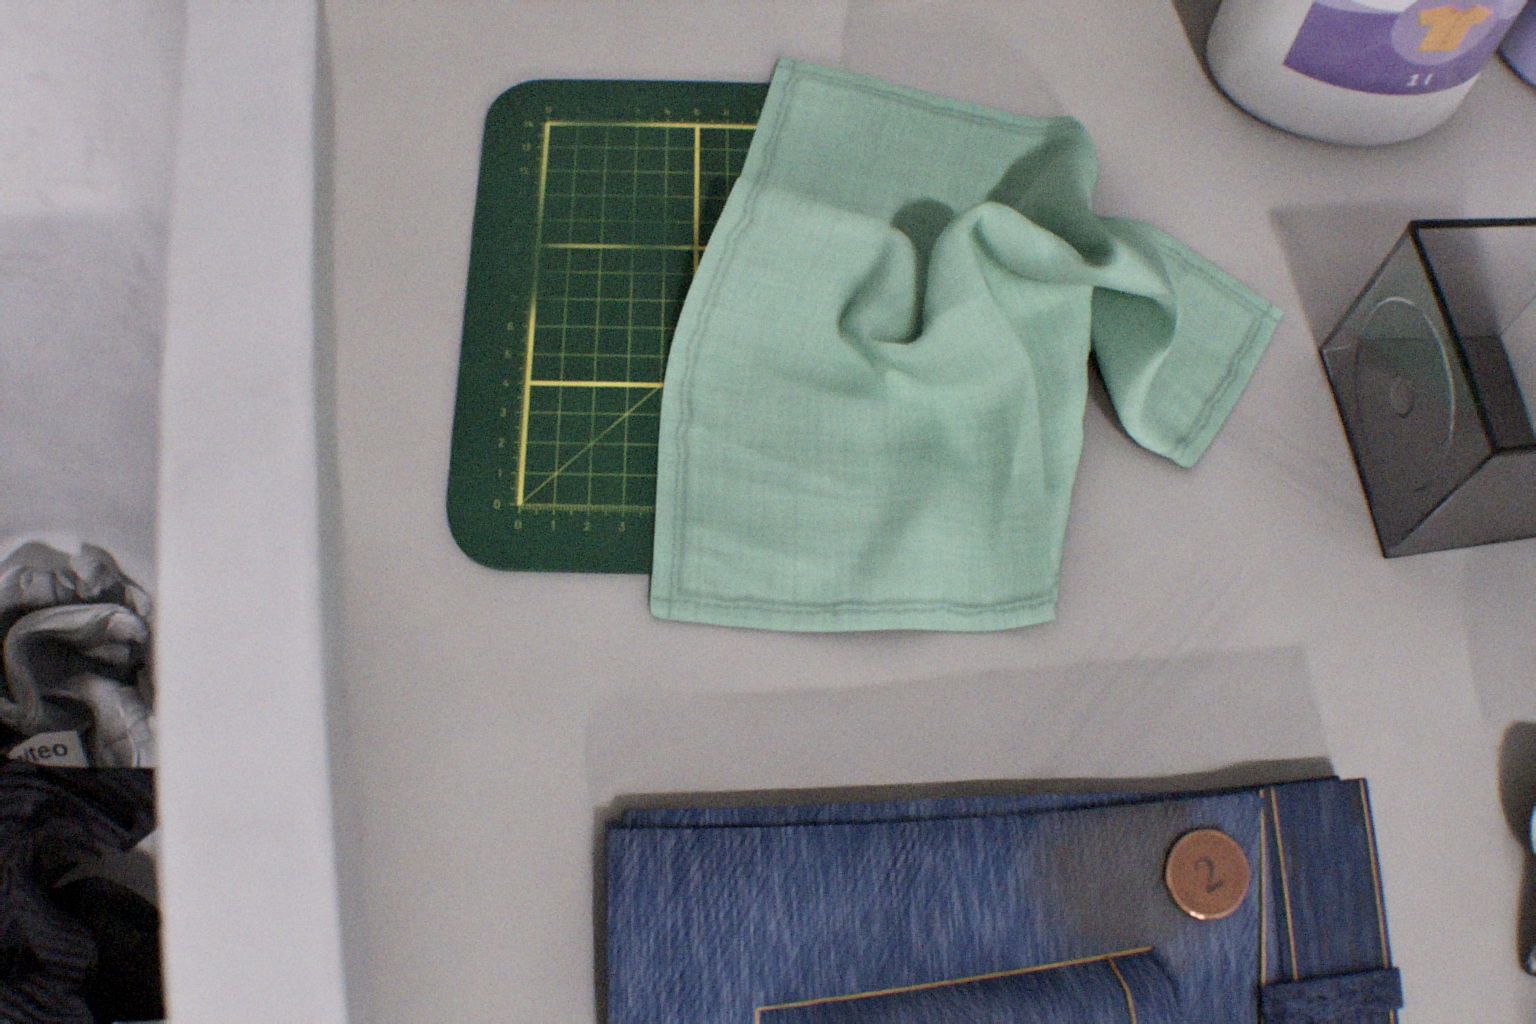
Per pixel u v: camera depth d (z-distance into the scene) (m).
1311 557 0.428
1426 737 0.405
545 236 0.467
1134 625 0.420
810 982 0.360
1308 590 0.424
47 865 0.385
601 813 0.398
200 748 0.148
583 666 0.414
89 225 0.305
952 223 0.415
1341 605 0.422
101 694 0.388
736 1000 0.359
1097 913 0.366
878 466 0.432
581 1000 0.377
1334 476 0.439
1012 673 0.414
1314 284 0.468
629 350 0.450
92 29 0.252
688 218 0.470
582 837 0.395
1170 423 0.441
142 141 0.266
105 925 0.351
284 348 0.167
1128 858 0.372
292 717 0.150
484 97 0.494
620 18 0.509
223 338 0.168
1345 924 0.364
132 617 0.400
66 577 0.399
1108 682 0.413
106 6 0.244
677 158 0.480
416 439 0.442
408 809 0.397
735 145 0.482
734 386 0.444
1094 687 0.412
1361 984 0.355
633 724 0.408
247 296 0.170
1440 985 0.375
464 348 0.451
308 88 0.183
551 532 0.427
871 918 0.367
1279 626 0.419
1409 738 0.405
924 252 0.466
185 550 0.157
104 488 0.399
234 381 0.165
